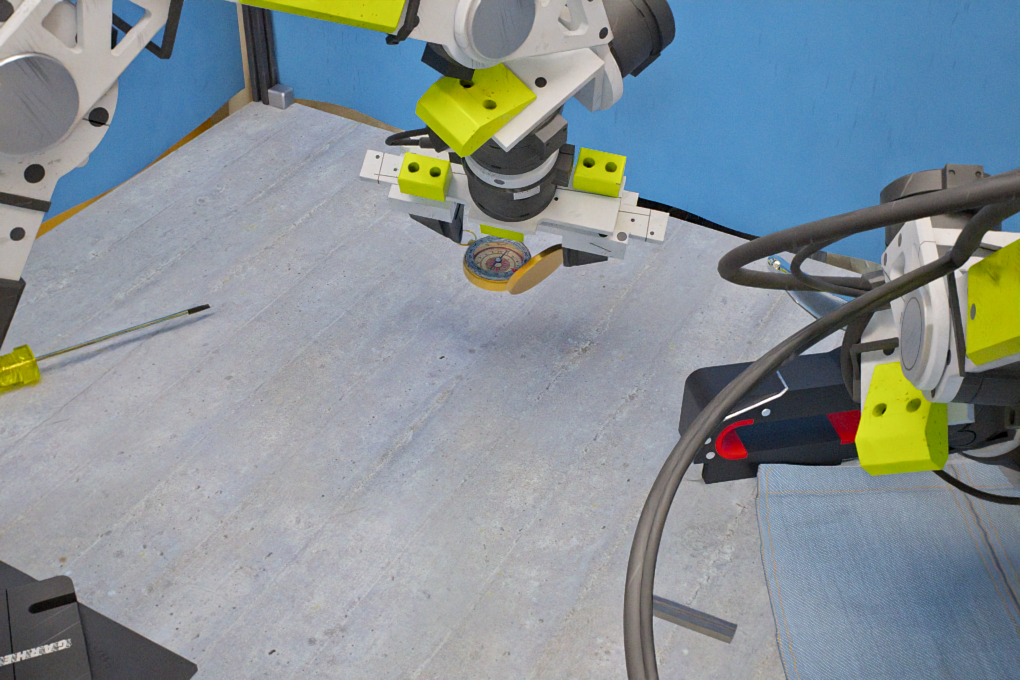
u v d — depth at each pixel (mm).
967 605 765
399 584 774
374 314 989
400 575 779
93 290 1008
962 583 778
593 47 686
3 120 485
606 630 748
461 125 654
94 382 919
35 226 528
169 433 877
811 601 765
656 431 888
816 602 764
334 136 1212
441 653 733
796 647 737
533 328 979
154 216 1095
